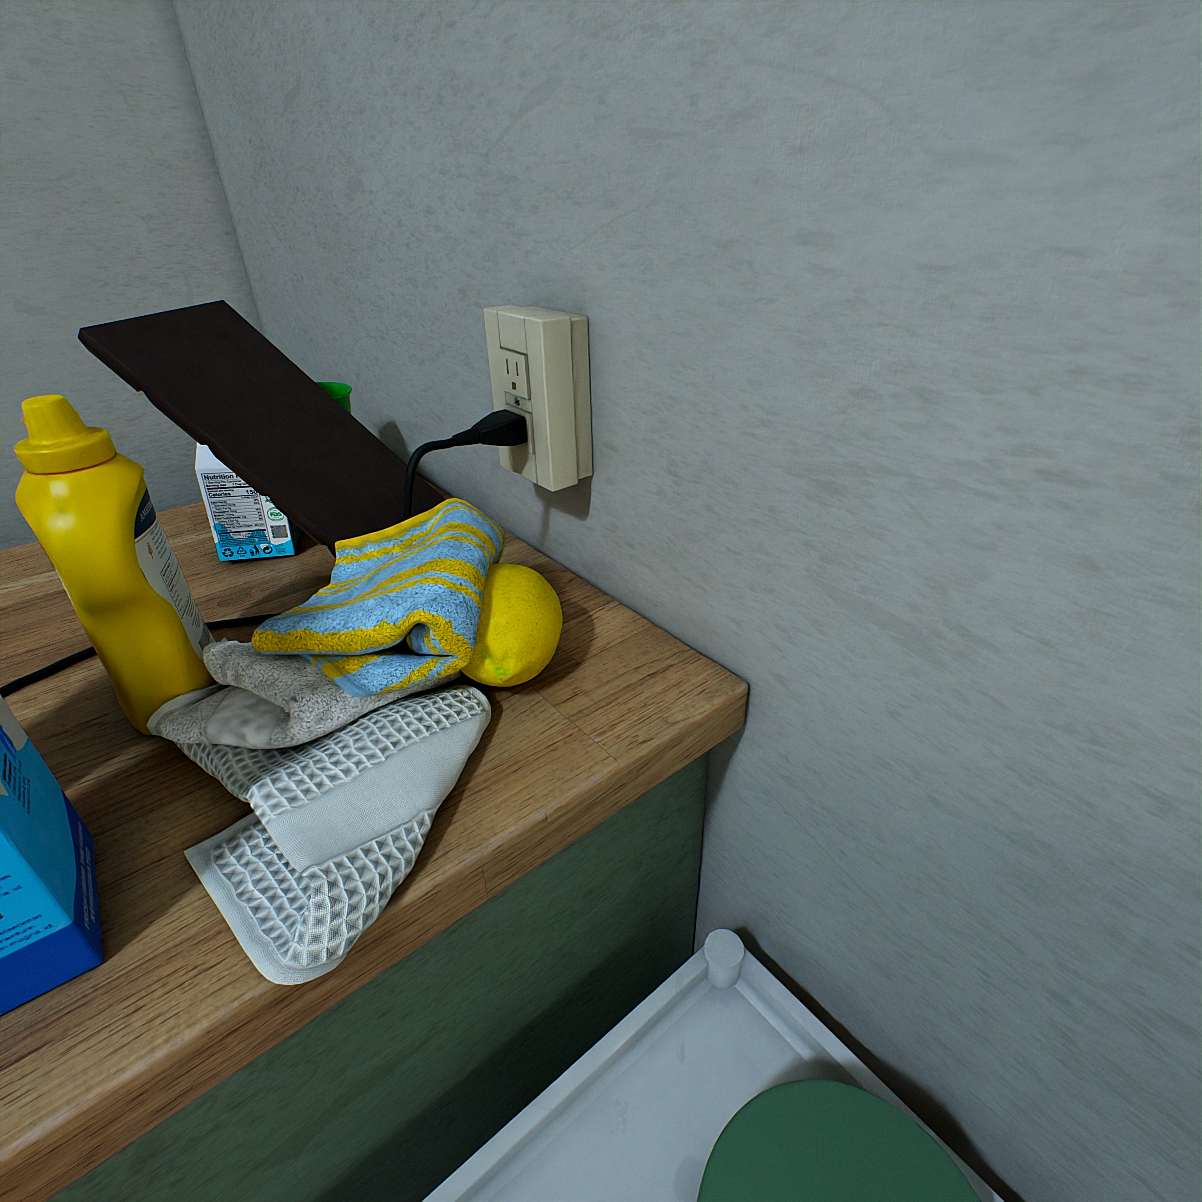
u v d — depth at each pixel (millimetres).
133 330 501
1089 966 317
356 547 459
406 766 341
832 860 436
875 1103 372
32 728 406
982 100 233
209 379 524
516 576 417
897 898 402
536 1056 514
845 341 303
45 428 331
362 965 302
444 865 319
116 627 362
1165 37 194
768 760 452
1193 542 230
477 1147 511
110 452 352
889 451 305
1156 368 221
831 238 292
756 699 439
